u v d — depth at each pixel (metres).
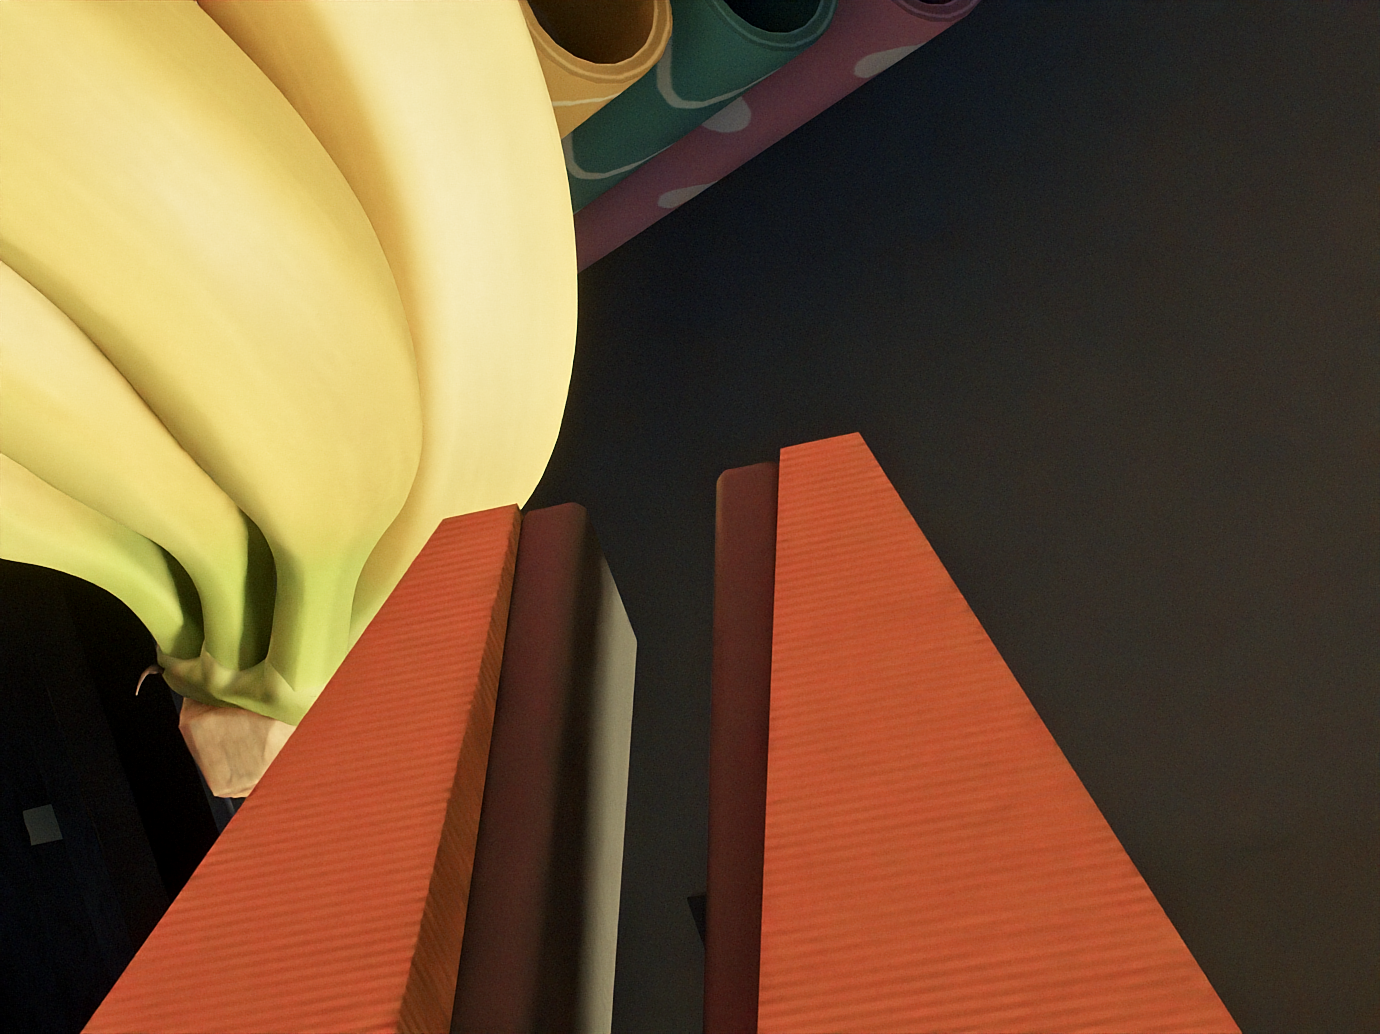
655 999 0.964
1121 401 0.664
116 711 1.391
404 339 0.263
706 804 0.895
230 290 0.242
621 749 0.064
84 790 1.100
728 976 0.050
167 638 0.331
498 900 0.054
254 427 0.254
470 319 0.281
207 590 0.313
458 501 0.297
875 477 0.062
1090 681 0.704
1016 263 0.684
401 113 0.267
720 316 0.807
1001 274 0.690
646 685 0.908
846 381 0.761
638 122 0.559
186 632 0.330
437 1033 0.051
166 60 0.231
